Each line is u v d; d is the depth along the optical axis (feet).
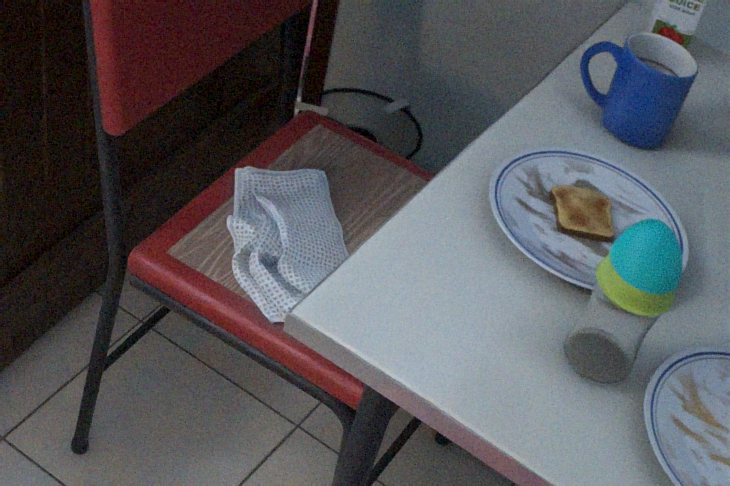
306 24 6.316
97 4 3.297
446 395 2.645
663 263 2.361
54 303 5.767
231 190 4.359
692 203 3.174
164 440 5.549
